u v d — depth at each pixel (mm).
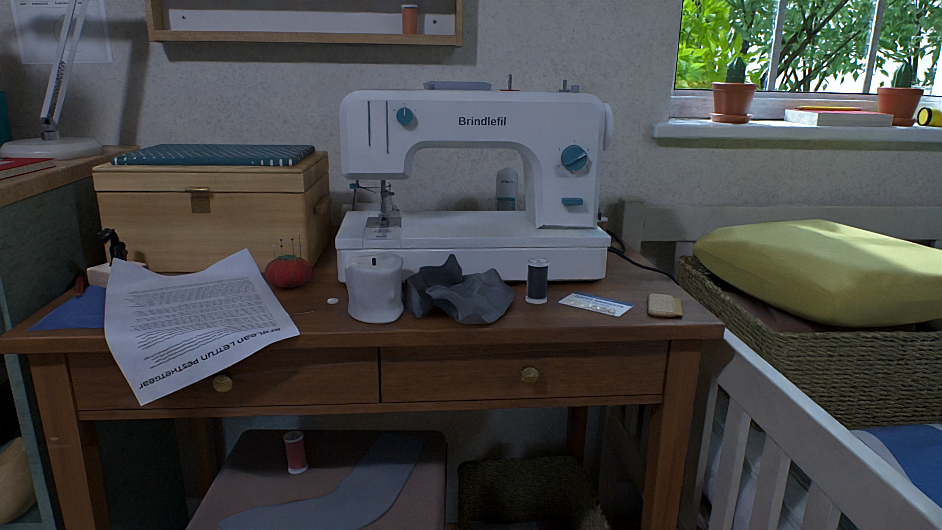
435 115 903
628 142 1318
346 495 916
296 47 1204
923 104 1478
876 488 600
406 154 916
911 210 1365
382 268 790
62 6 1143
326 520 865
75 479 824
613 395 870
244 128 1238
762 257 1052
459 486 1306
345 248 909
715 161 1347
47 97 1023
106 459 1069
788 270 997
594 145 937
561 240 936
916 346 944
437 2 1198
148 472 1240
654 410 907
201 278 954
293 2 1174
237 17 1173
